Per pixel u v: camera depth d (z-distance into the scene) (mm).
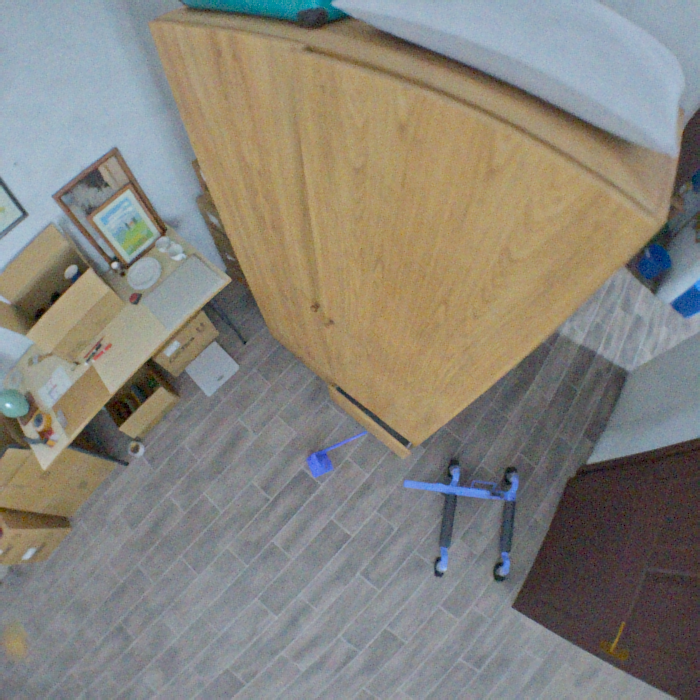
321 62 446
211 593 1822
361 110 484
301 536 1981
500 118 382
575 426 2240
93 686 1472
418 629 1762
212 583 1847
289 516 2026
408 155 503
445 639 1731
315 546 1959
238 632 1734
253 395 2317
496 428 2242
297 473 2129
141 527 1955
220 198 1190
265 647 1704
